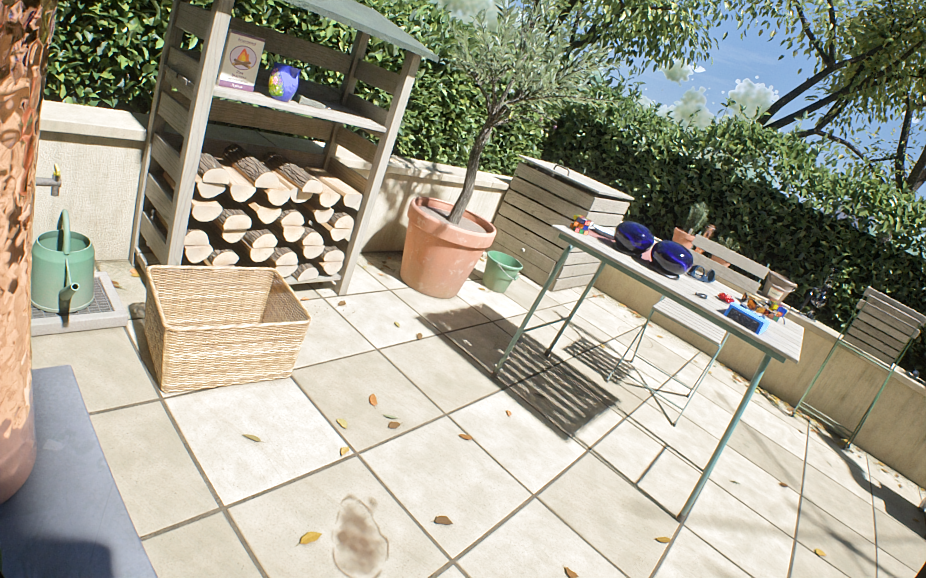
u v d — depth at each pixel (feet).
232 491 3.645
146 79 6.343
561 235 5.843
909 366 9.330
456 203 8.347
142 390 4.198
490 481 4.818
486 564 3.870
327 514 3.790
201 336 4.191
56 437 0.674
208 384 4.524
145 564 0.568
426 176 9.288
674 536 4.930
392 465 4.549
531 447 5.559
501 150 13.971
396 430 5.025
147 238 5.551
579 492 5.111
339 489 4.069
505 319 8.665
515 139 13.401
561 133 15.944
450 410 5.667
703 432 7.351
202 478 3.644
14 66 0.387
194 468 3.696
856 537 5.877
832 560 5.262
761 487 6.392
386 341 6.556
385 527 3.878
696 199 12.762
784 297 10.057
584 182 10.763
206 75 4.426
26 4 0.370
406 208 9.461
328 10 4.793
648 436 6.695
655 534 4.864
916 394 8.249
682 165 12.636
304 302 6.718
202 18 4.480
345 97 7.043
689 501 5.101
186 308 5.138
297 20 7.375
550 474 5.231
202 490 3.545
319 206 6.478
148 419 3.939
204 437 4.014
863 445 8.862
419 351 6.625
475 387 6.309
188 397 4.350
